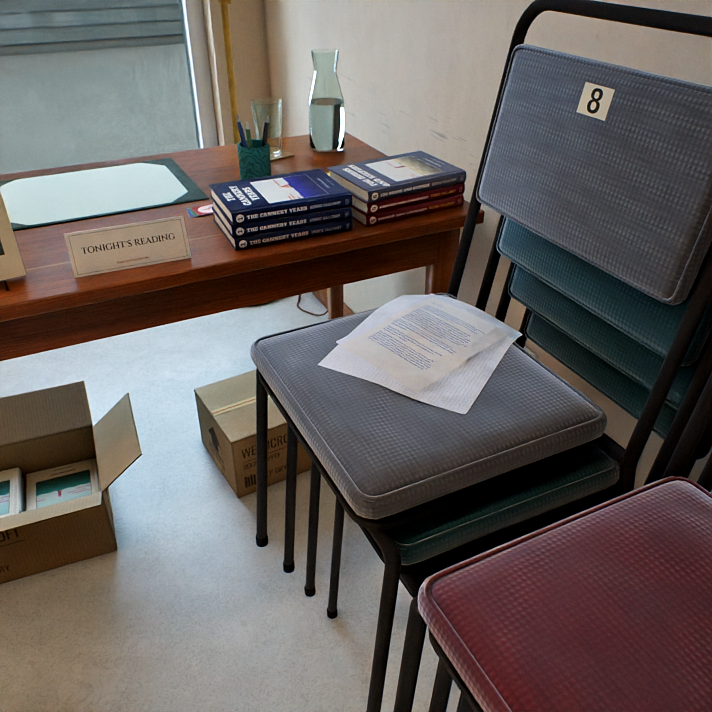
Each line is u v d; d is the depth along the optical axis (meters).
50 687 1.371
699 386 0.863
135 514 1.752
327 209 1.321
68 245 1.182
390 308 1.087
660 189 0.804
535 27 1.295
